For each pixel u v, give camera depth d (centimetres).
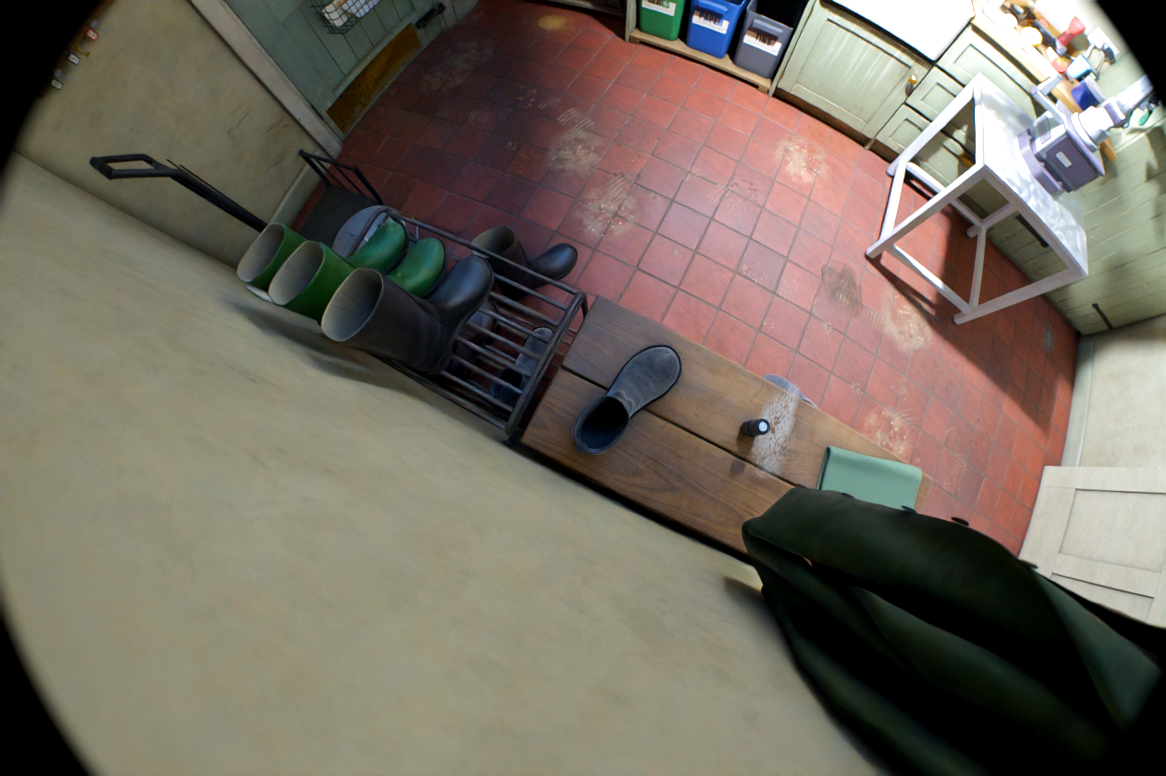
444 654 14.9
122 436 11.8
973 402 134.6
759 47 129.9
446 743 10.0
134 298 26.6
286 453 24.1
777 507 53.1
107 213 50.6
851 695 21.6
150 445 13.2
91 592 5.2
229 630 8.8
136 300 26.7
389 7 121.5
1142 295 79.4
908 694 22.6
